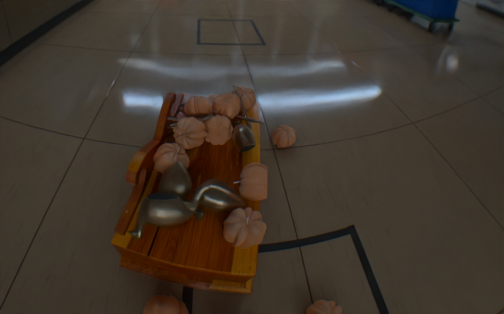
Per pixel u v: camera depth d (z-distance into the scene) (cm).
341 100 77.2
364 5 199.9
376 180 41.3
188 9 188.3
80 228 34.4
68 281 21.6
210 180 36.6
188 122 47.0
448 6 122.0
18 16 106.3
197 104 55.3
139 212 29.1
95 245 31.1
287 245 31.1
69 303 17.2
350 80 88.9
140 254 25.2
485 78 63.7
